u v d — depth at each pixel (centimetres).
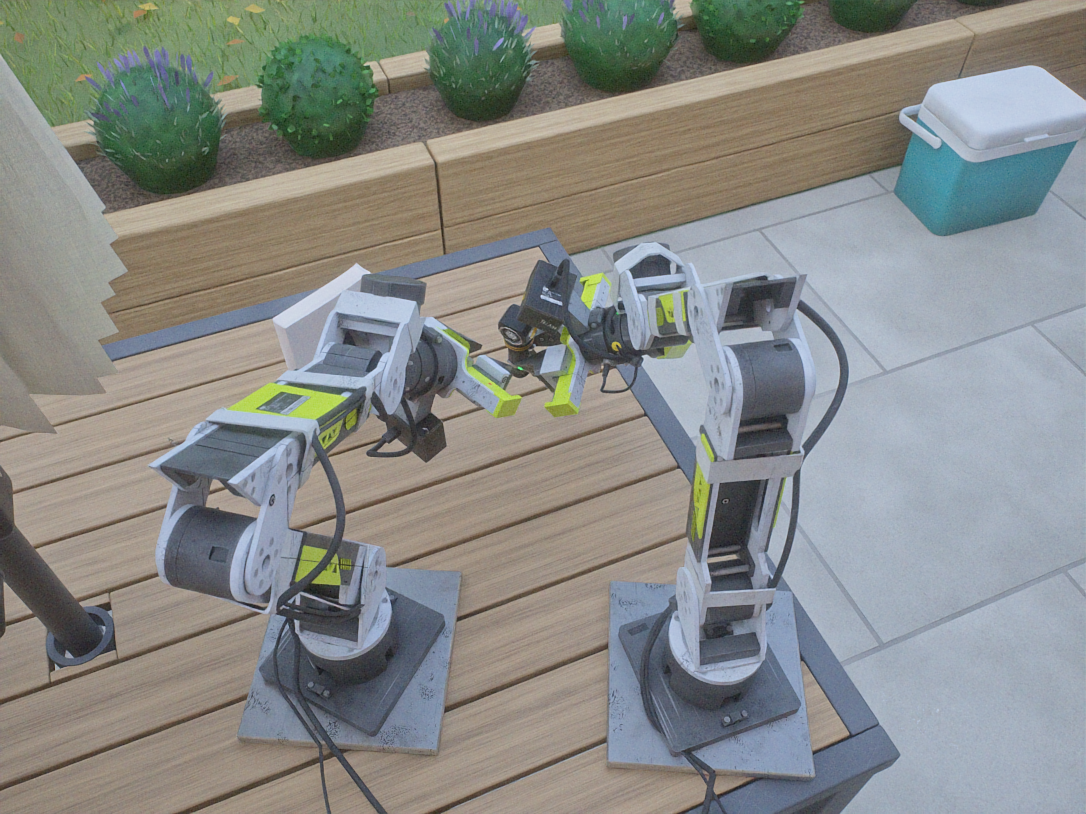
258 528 59.3
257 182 206.8
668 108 227.3
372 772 89.5
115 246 195.7
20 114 62.0
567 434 116.6
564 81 242.7
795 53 252.0
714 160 246.7
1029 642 177.8
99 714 93.2
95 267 66.1
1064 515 196.7
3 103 57.5
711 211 260.7
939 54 250.5
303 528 108.5
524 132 219.5
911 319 235.4
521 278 135.6
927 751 164.3
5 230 53.5
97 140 204.0
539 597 101.7
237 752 90.7
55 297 57.6
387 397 79.9
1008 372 223.5
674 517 108.5
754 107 238.2
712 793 86.2
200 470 56.8
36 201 60.6
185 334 128.1
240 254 209.5
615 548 105.8
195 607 101.0
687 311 73.2
